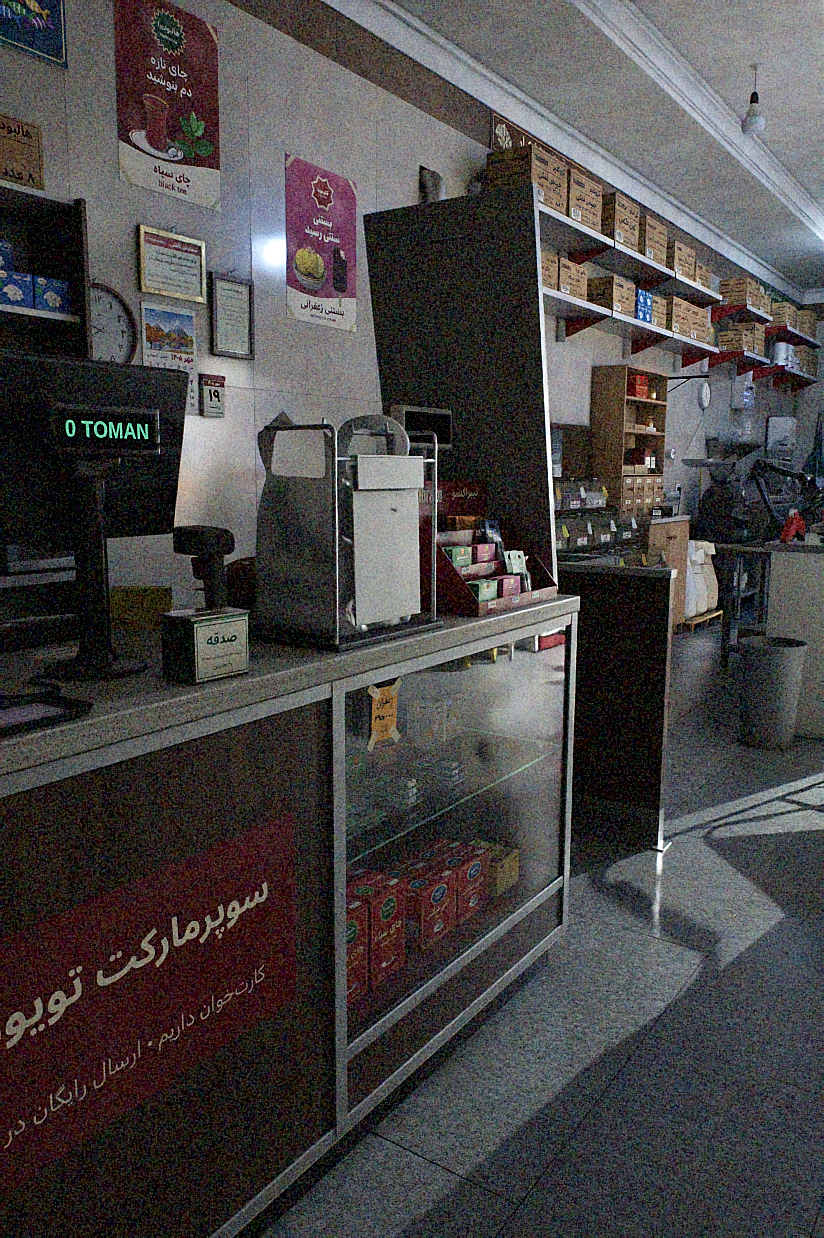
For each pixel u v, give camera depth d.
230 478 3.684
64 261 2.792
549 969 2.282
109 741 1.093
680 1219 1.522
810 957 2.345
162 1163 1.241
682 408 7.865
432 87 4.548
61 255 2.796
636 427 6.487
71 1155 1.117
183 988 1.243
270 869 1.365
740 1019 2.078
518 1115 1.765
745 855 2.964
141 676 1.293
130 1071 1.180
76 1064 1.110
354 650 1.486
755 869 2.861
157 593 1.657
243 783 1.302
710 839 3.091
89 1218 1.148
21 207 2.755
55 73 2.917
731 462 9.150
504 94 5.073
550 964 2.305
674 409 7.710
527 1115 1.765
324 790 1.453
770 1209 1.544
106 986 1.136
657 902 2.639
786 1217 1.527
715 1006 2.128
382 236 2.163
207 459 3.576
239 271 3.623
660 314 6.353
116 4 3.069
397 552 1.593
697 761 3.920
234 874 1.303
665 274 6.367
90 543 1.284
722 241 8.285
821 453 10.868
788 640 4.218
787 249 8.810
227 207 3.544
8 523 1.221
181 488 3.484
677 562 6.762
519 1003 2.136
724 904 2.629
